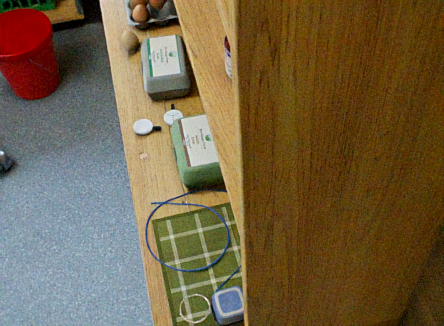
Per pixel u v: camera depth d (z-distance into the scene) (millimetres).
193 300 1095
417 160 674
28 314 2004
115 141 2422
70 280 2069
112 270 2082
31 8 2748
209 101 895
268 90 534
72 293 2039
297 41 496
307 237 758
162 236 1177
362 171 668
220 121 871
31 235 2184
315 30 491
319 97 556
